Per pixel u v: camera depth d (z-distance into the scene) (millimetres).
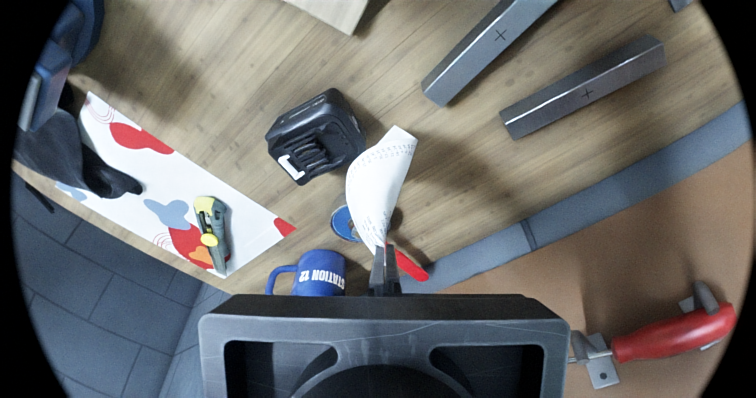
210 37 278
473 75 280
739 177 269
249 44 284
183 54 288
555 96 294
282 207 432
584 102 295
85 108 321
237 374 90
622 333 283
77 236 1039
